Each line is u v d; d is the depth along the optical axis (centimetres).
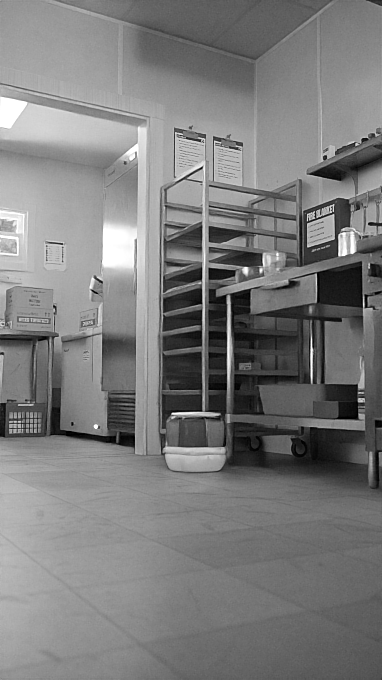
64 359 569.6
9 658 87.7
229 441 337.7
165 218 397.5
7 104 499.0
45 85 371.8
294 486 255.3
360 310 310.7
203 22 401.6
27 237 615.8
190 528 173.9
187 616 104.6
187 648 91.4
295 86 406.3
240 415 330.4
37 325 559.1
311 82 392.7
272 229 421.1
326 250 360.6
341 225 353.5
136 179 436.7
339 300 283.6
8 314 566.8
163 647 91.7
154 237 398.5
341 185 365.7
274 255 377.2
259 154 437.6
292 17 396.0
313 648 91.5
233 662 86.6
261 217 432.5
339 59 371.6
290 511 200.0
